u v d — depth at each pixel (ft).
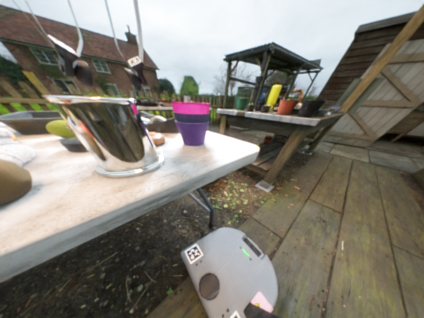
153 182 0.535
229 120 3.368
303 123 2.063
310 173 4.568
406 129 9.034
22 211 0.375
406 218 2.860
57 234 0.333
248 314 1.076
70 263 1.799
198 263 1.521
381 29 5.745
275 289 1.341
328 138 8.673
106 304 1.463
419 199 3.526
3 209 0.378
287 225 2.538
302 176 4.347
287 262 1.940
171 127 1.259
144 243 2.097
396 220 2.794
